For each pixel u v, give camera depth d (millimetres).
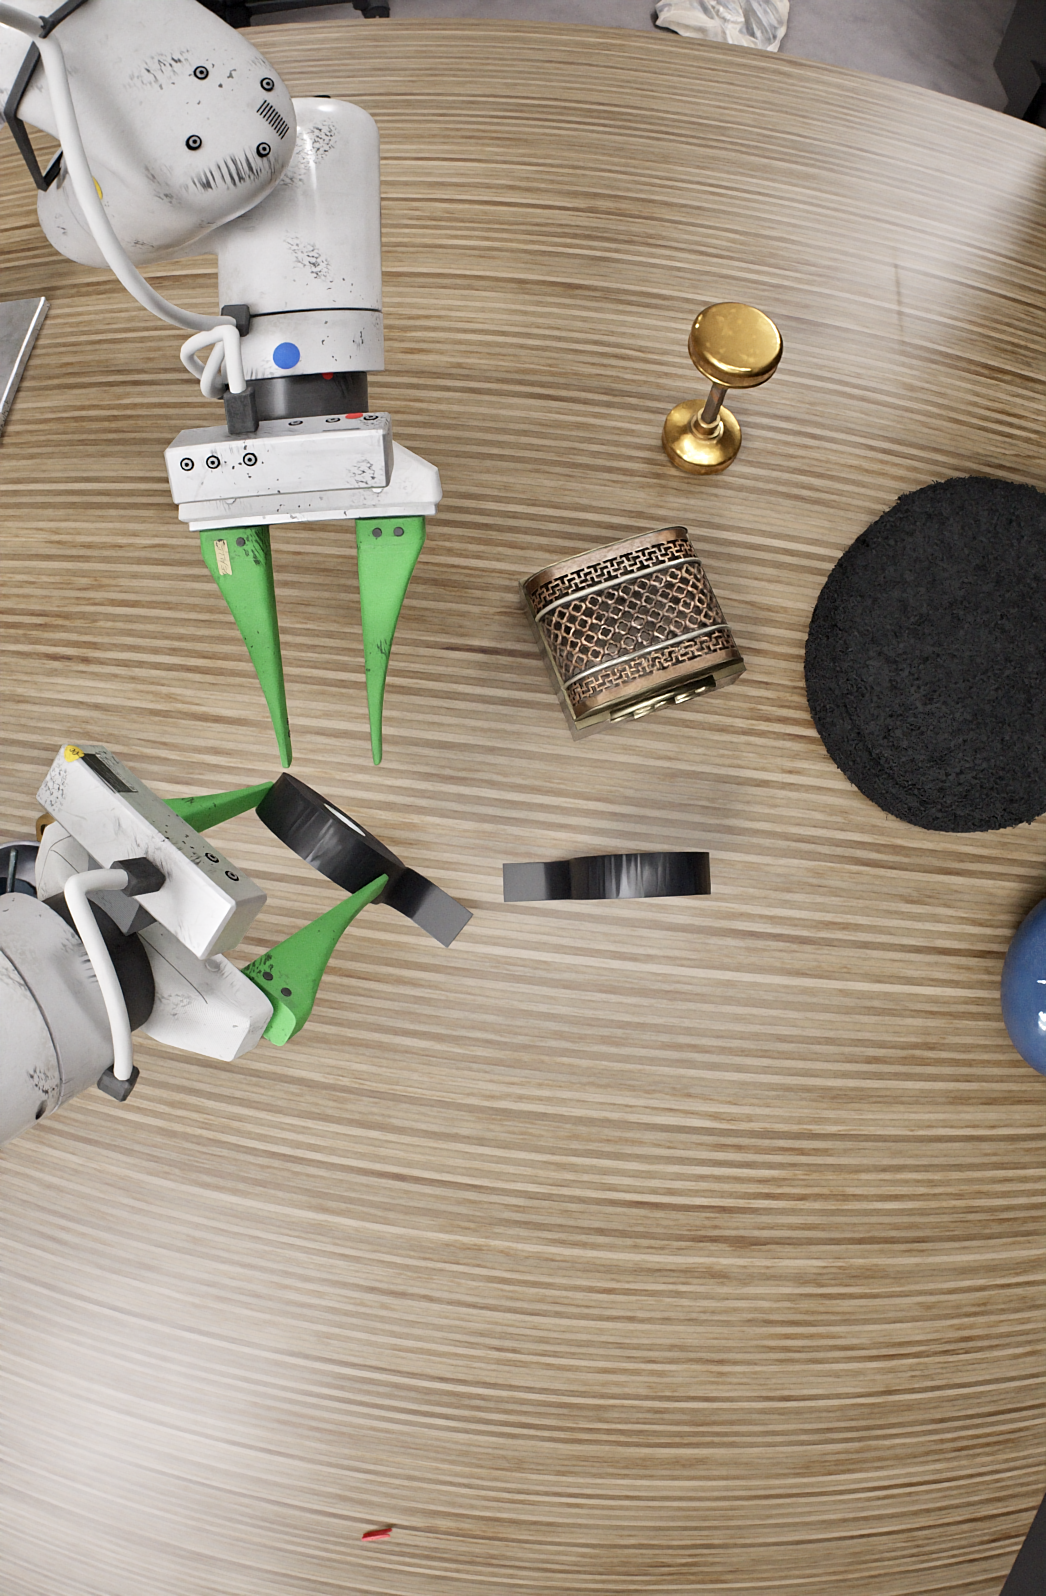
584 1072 559
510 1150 553
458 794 581
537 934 570
